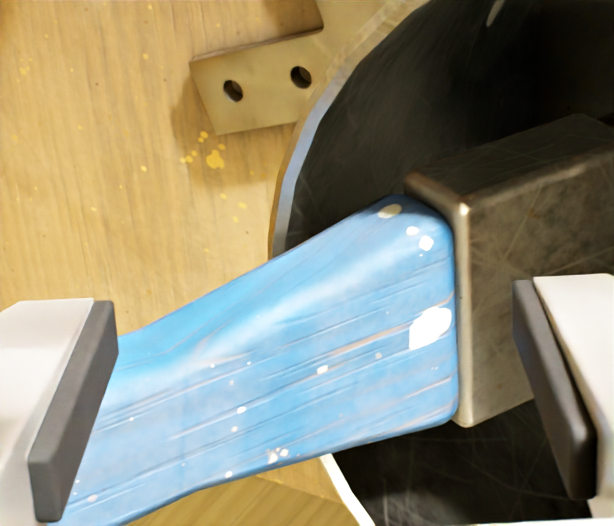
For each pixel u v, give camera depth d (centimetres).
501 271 19.7
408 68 20.8
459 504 23.0
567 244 20.2
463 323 19.8
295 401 18.6
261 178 33.0
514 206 19.3
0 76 36.1
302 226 20.1
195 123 33.2
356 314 18.6
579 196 19.9
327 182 20.2
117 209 36.2
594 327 11.2
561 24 26.6
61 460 10.1
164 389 17.4
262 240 34.0
